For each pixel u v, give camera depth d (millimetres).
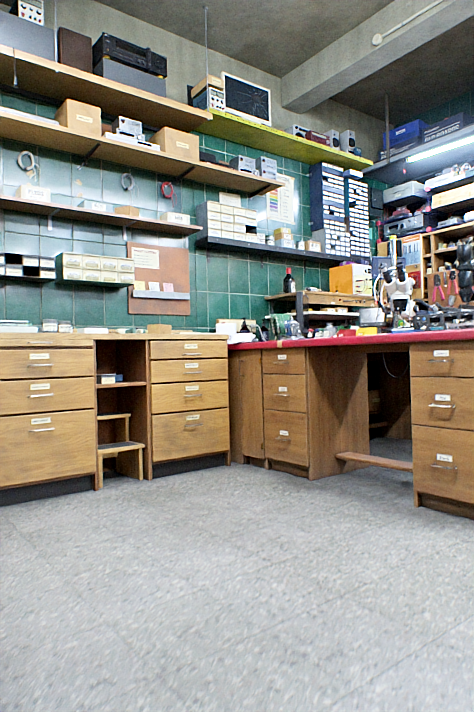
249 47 3804
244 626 1325
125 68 3038
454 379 2128
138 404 3030
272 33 3646
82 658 1201
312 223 4382
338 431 2985
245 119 3617
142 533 2053
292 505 2384
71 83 2915
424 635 1262
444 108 4727
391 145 4674
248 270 3979
